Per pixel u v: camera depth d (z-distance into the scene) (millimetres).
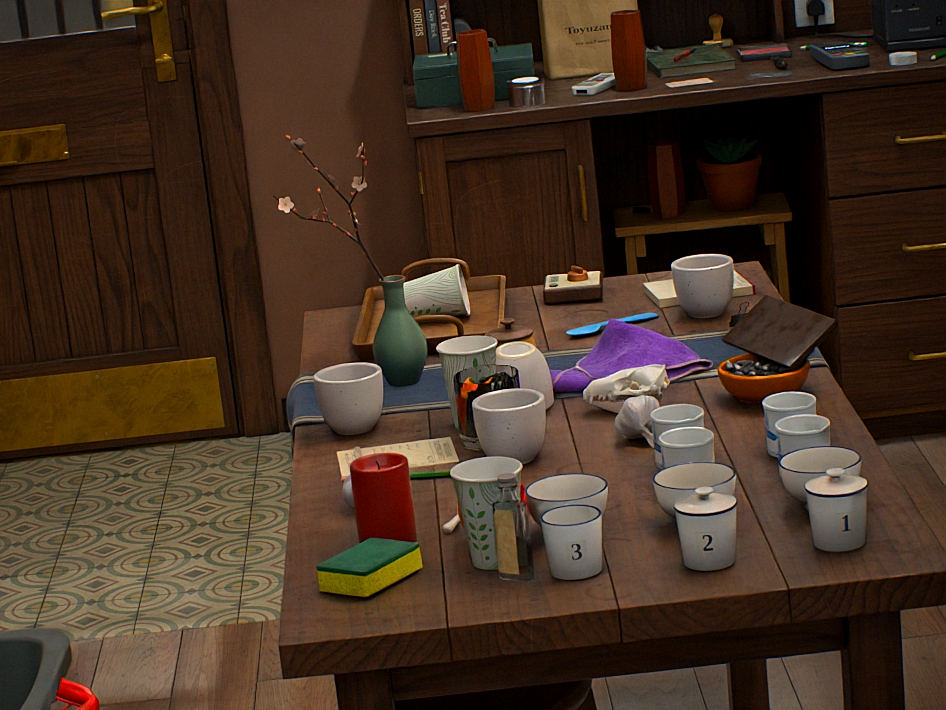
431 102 5298
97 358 5907
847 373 5328
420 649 2680
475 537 2814
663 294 3824
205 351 5906
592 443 3216
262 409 5928
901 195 5228
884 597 2673
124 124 5762
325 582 2802
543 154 5202
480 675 2784
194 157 5784
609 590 2722
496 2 5686
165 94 5745
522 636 2678
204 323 5888
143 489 5659
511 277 5270
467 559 2862
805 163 5474
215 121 5746
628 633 2679
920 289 5282
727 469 2902
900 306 5291
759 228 5608
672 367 3437
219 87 5725
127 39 5710
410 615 2717
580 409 3360
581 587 2740
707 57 5401
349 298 5877
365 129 5772
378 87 5747
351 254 5849
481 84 5178
